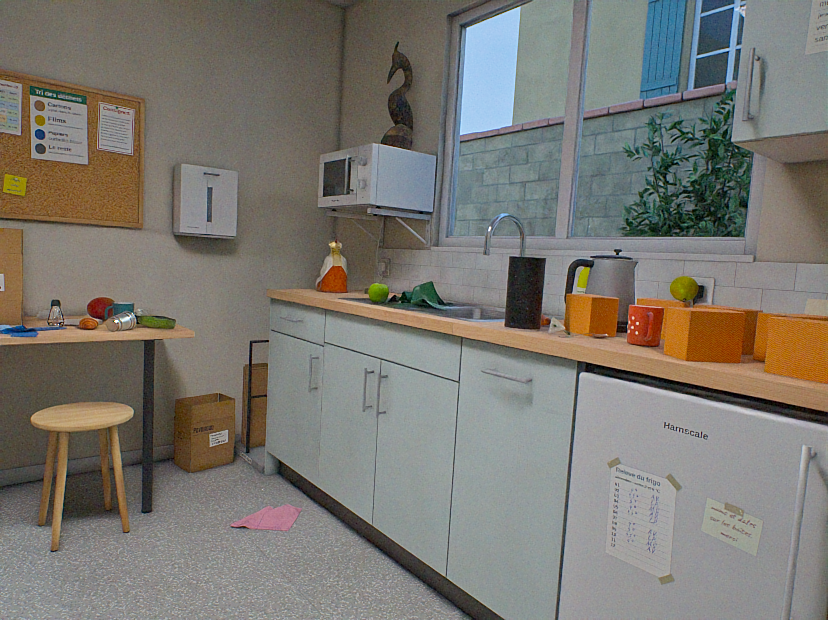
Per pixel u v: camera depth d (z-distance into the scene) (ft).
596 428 4.254
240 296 10.016
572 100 6.899
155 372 9.268
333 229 11.025
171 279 9.264
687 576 3.732
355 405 6.959
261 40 9.750
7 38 7.621
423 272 8.913
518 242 7.574
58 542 6.522
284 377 8.484
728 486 3.525
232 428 9.448
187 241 9.354
